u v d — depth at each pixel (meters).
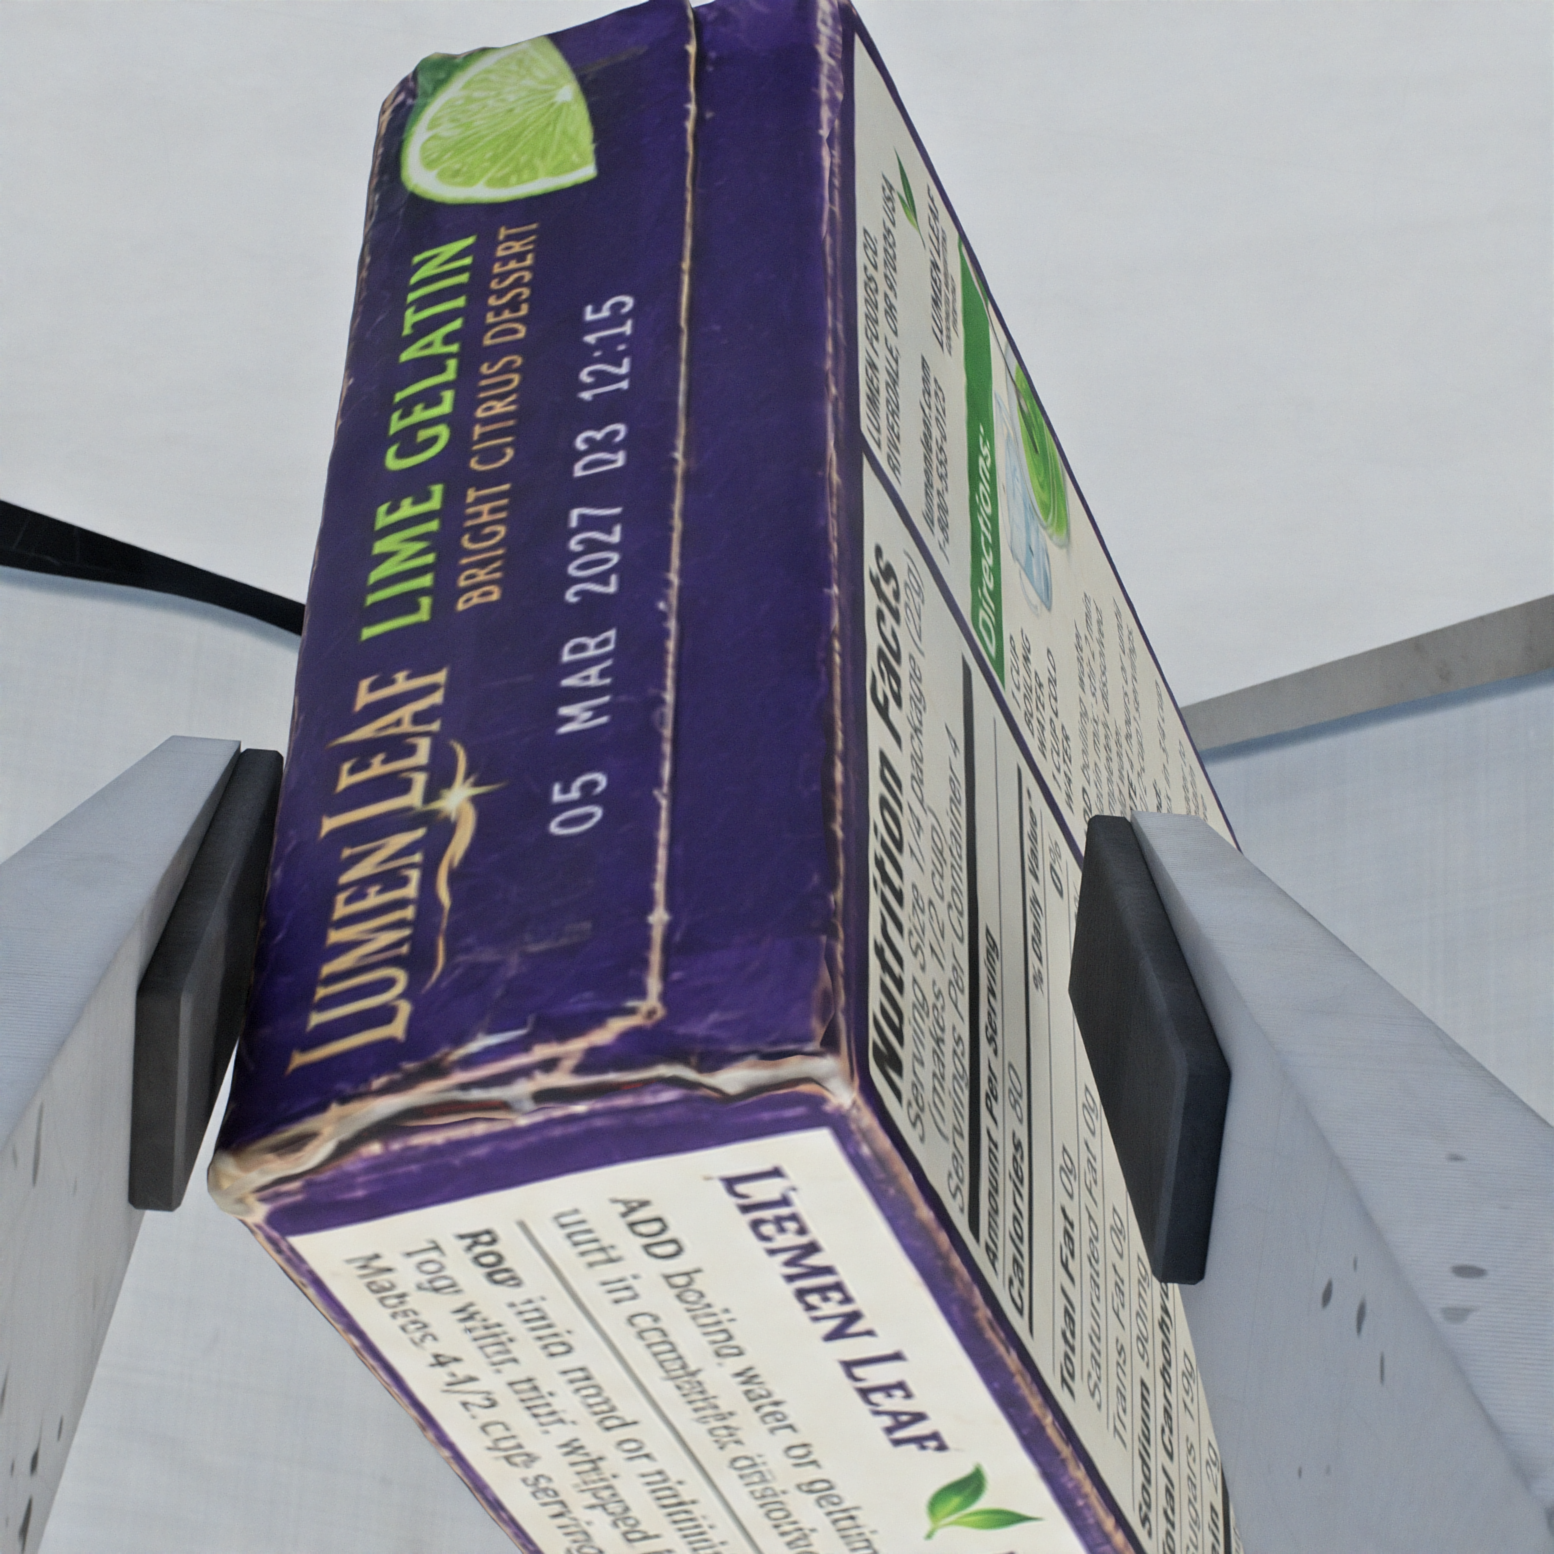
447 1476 0.707
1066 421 0.599
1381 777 0.715
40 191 0.540
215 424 0.619
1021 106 0.500
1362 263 0.539
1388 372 0.574
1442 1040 0.128
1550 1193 0.111
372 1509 0.687
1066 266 0.545
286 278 0.564
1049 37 0.482
